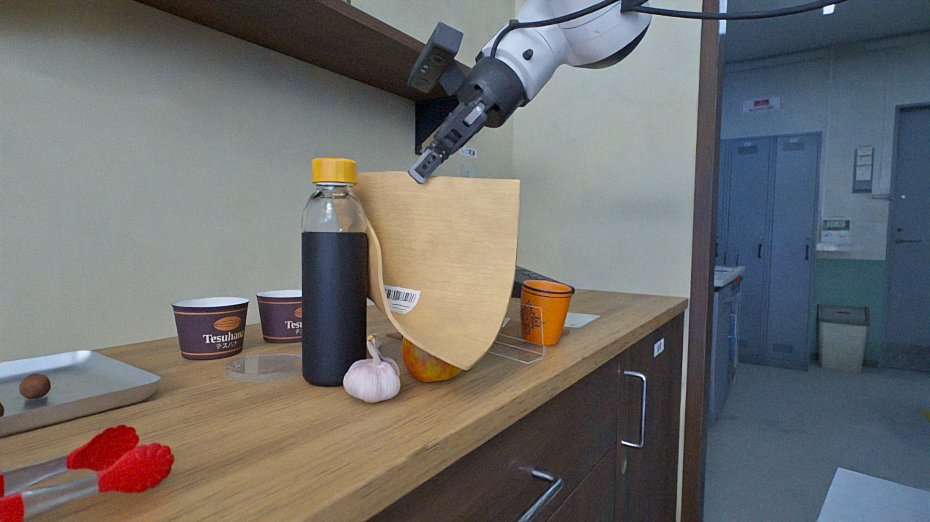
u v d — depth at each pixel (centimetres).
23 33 59.4
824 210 395.6
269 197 88.2
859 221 383.4
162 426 41.0
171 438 38.7
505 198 56.3
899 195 375.6
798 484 200.1
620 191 142.3
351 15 73.6
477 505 46.3
